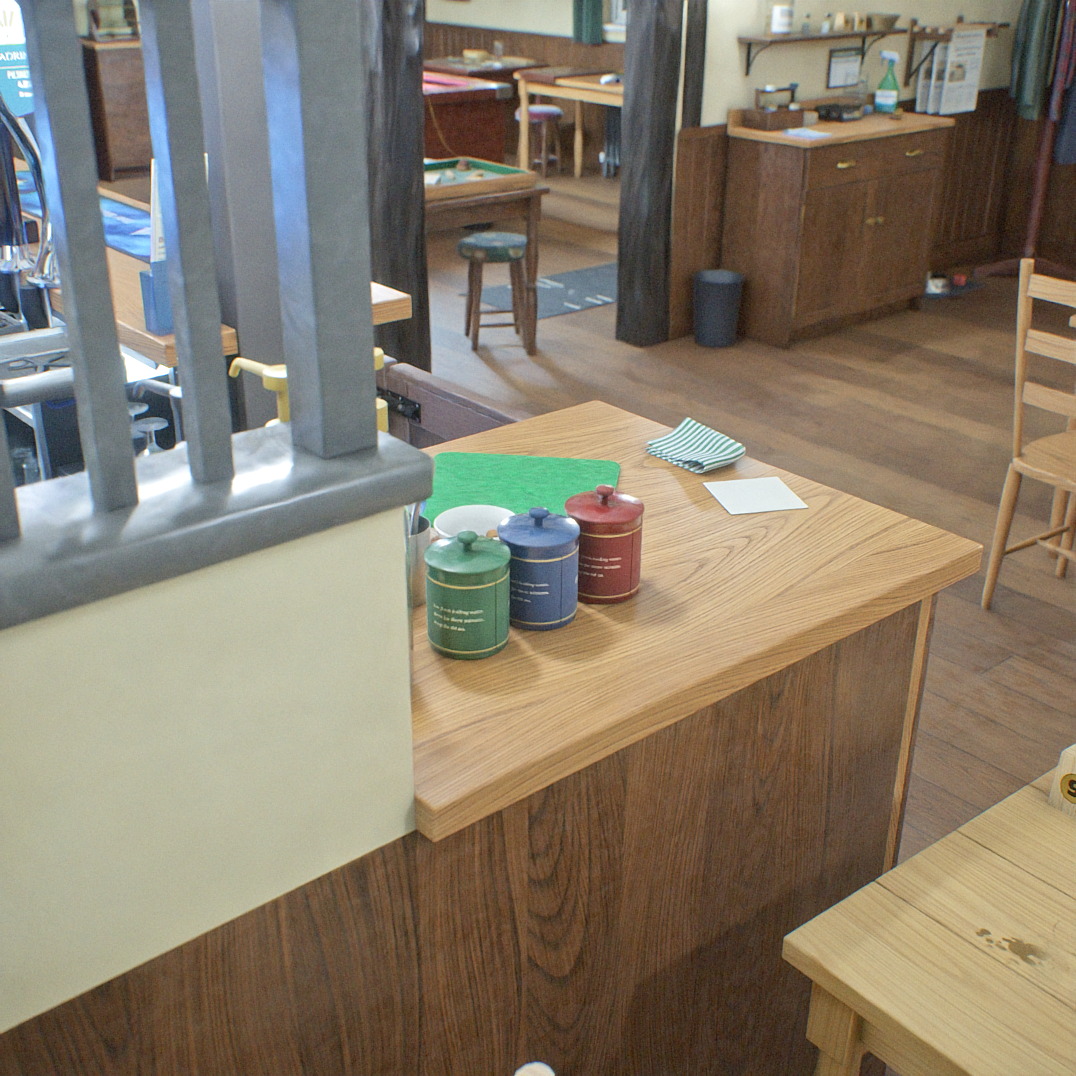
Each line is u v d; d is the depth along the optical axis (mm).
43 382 2314
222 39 2186
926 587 1708
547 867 1431
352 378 1092
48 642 958
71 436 2988
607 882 1513
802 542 1771
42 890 1024
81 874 1042
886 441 4938
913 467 4708
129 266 2798
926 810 2907
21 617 922
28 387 2300
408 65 4698
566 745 1337
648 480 1959
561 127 10125
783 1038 1932
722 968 1749
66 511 1004
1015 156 7437
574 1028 1567
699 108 5706
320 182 1013
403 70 4692
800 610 1598
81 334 946
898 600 1673
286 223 1045
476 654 1479
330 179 1018
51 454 2972
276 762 1134
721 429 5036
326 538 1090
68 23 871
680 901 1628
